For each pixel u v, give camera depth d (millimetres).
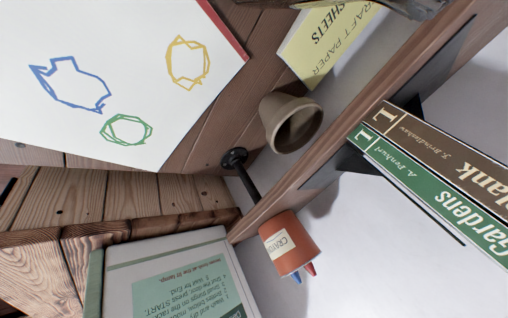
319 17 210
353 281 261
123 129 213
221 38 190
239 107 294
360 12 231
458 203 98
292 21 220
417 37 113
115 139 217
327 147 161
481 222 90
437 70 142
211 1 165
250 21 197
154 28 154
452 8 99
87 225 247
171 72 192
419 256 205
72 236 225
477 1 94
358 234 265
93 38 138
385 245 236
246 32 205
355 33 257
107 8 129
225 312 291
